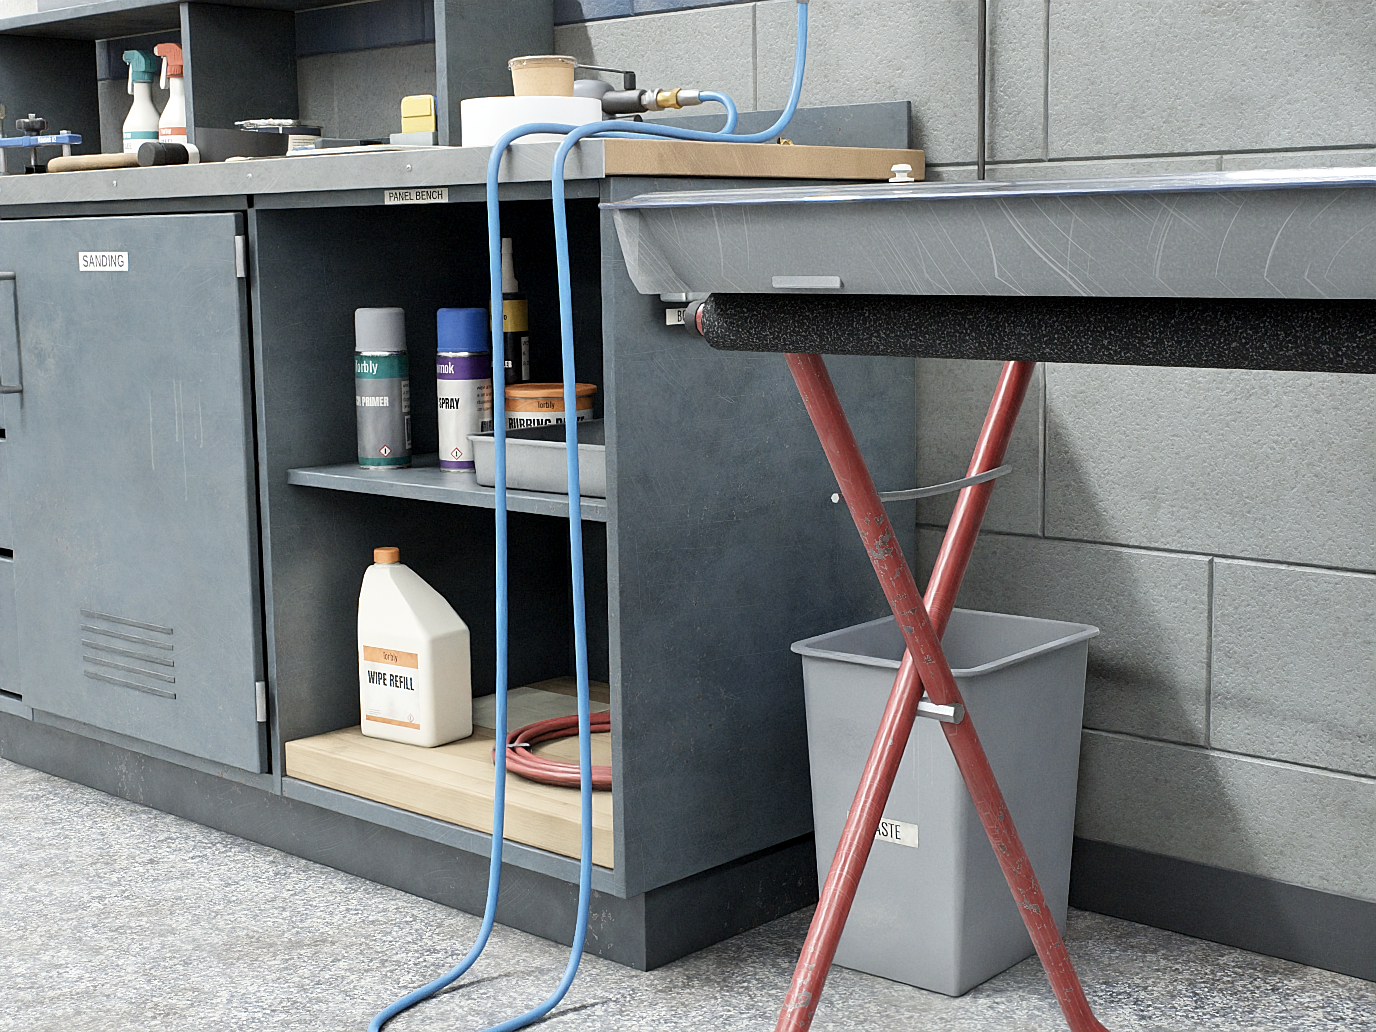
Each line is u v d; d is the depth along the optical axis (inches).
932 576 67.32
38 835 106.07
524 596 109.98
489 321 106.39
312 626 99.31
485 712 103.99
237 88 121.49
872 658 80.95
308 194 91.79
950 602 66.90
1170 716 88.01
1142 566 88.13
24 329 109.38
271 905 94.28
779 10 98.59
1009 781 82.32
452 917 92.23
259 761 98.62
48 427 108.80
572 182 79.90
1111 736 90.18
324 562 99.53
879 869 82.79
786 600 88.77
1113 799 90.48
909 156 92.06
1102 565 89.52
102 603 106.98
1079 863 91.83
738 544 85.99
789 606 88.96
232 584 98.34
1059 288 47.53
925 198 48.15
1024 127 89.74
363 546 101.29
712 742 85.79
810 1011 62.97
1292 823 84.54
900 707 65.68
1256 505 84.05
